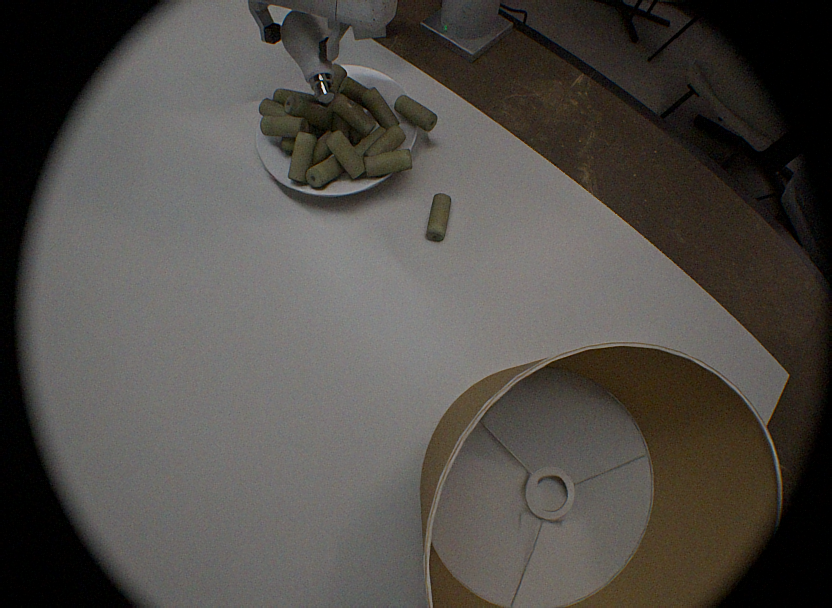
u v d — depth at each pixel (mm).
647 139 544
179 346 447
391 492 417
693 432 340
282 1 302
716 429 306
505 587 396
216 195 496
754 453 268
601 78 573
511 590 395
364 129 468
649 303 479
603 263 490
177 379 438
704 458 334
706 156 547
